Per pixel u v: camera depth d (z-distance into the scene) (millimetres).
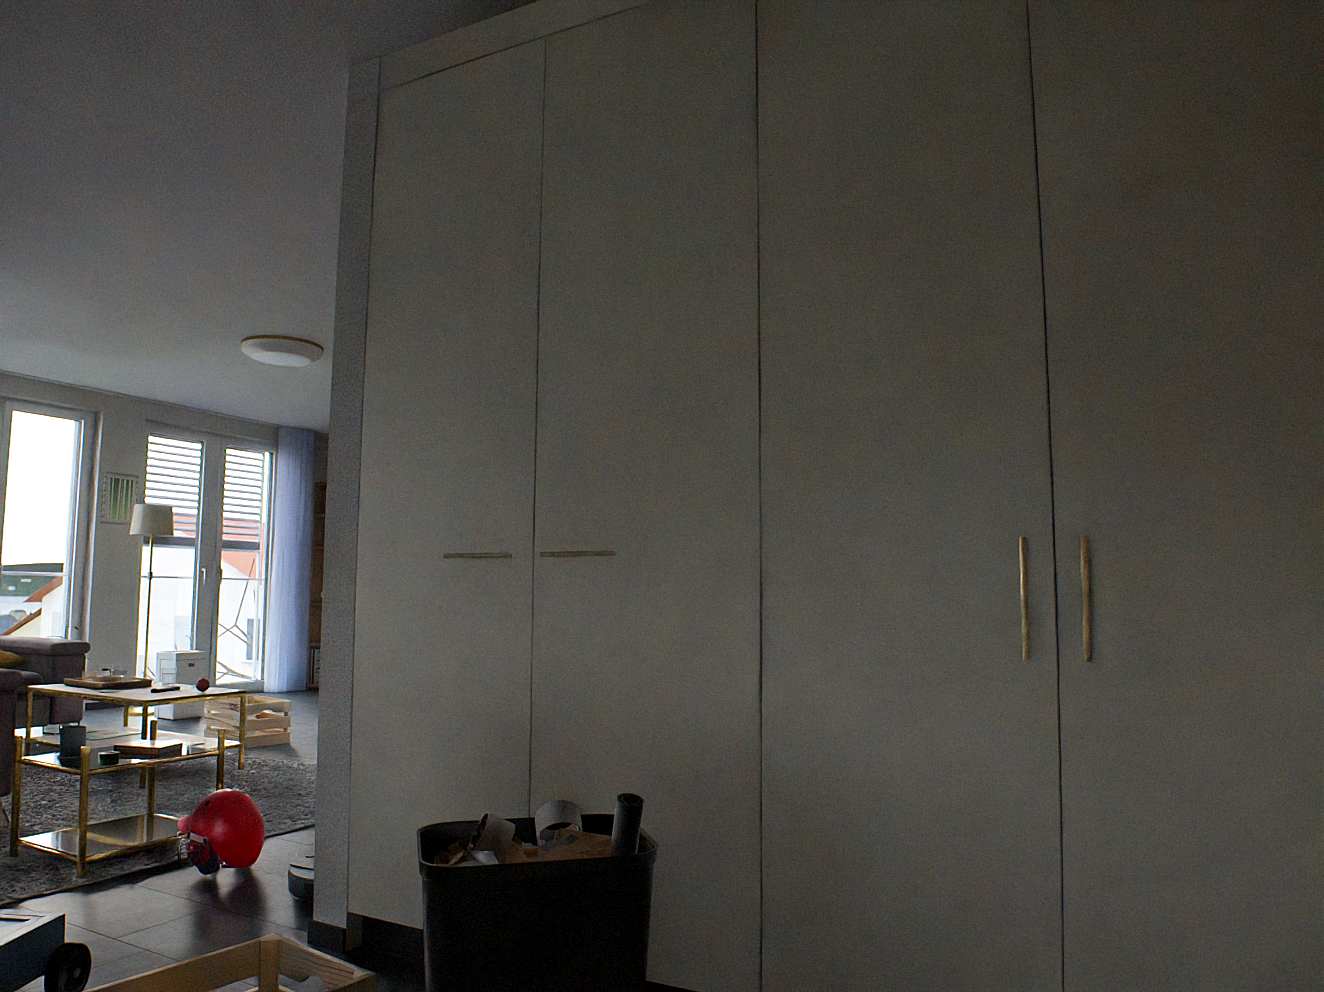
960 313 1740
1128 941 1512
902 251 1802
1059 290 1661
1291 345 1484
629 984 1449
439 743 2210
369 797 2297
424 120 2427
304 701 7538
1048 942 1568
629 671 1993
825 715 1788
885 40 1857
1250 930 1433
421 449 2321
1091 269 1639
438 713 2220
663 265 2048
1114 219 1628
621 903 1450
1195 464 1535
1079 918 1550
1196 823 1484
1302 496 1458
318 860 2357
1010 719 1633
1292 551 1458
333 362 2494
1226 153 1552
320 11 2325
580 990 1424
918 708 1709
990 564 1674
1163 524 1550
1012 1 1745
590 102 2182
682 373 2001
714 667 1903
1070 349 1644
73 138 2963
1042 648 1620
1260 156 1527
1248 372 1510
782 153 1940
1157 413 1569
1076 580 1605
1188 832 1488
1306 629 1439
